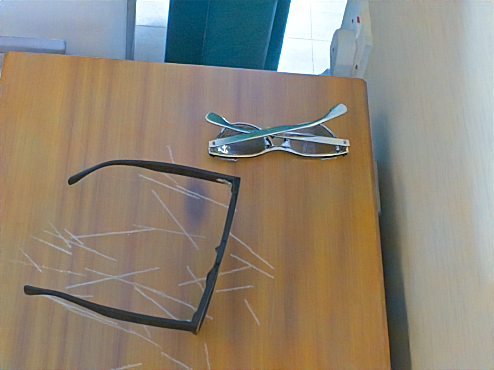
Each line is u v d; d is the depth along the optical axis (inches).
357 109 39.09
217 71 39.40
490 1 29.31
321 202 36.36
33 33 39.48
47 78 38.25
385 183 41.16
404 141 38.49
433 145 34.41
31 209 34.81
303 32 64.53
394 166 39.82
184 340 32.61
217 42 49.26
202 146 37.21
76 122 37.20
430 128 34.94
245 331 33.04
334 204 36.37
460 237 30.69
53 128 36.92
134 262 34.07
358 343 33.25
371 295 34.36
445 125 33.13
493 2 29.03
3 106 37.25
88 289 33.28
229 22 48.37
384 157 41.66
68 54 40.40
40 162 35.99
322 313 33.75
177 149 37.00
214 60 50.19
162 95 38.40
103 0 38.14
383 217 41.09
